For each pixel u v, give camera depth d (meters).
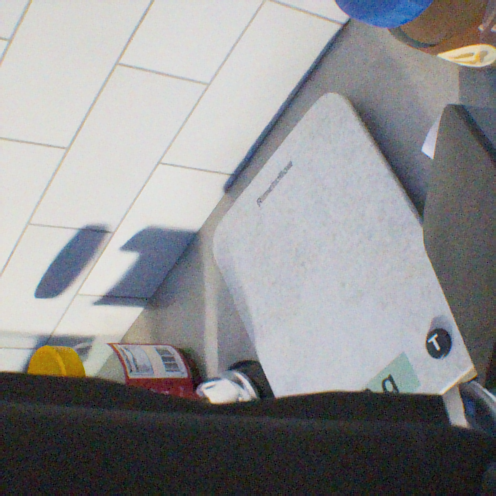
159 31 0.555
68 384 0.058
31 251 0.667
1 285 0.683
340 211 0.581
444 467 0.052
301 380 0.597
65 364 0.634
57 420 0.053
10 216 0.629
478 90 0.522
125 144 0.621
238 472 0.050
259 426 0.054
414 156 0.559
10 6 0.495
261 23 0.583
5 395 0.056
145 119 0.610
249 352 0.669
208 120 0.635
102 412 0.054
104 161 0.625
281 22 0.589
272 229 0.632
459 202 0.110
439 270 0.118
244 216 0.658
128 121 0.605
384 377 0.540
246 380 0.637
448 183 0.116
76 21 0.523
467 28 0.446
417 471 0.051
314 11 0.593
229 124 0.647
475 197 0.104
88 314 0.759
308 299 0.598
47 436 0.051
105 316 0.771
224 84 0.614
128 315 0.784
